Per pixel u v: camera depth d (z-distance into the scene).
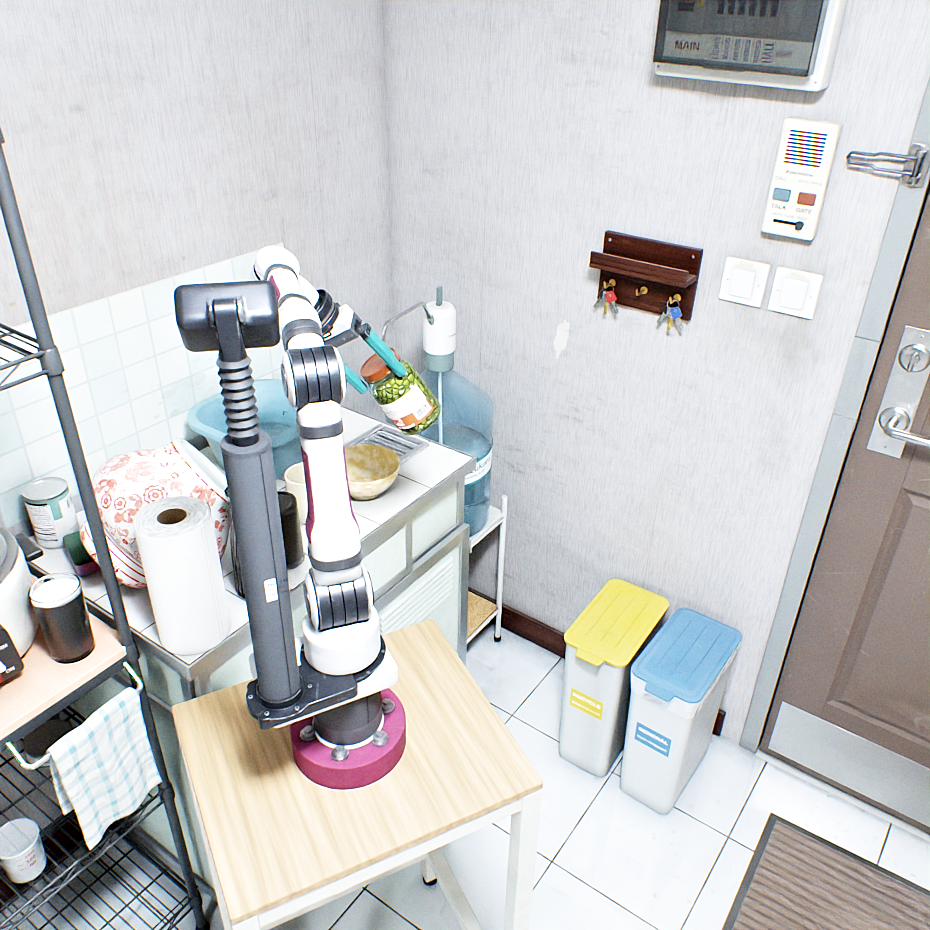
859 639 1.898
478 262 2.052
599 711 2.012
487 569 2.524
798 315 1.651
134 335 1.655
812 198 1.522
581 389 2.035
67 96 1.402
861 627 1.884
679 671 1.883
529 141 1.836
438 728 1.308
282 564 0.989
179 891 1.874
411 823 1.172
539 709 2.315
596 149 1.755
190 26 1.540
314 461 1.017
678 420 1.916
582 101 1.729
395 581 1.750
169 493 1.355
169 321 1.710
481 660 2.465
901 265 1.507
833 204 1.538
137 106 1.508
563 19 1.680
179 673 1.343
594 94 1.708
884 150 1.454
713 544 2.008
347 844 1.145
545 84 1.759
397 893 1.876
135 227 1.582
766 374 1.749
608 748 2.071
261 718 1.077
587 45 1.674
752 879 1.911
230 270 1.793
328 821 1.173
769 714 2.137
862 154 1.454
